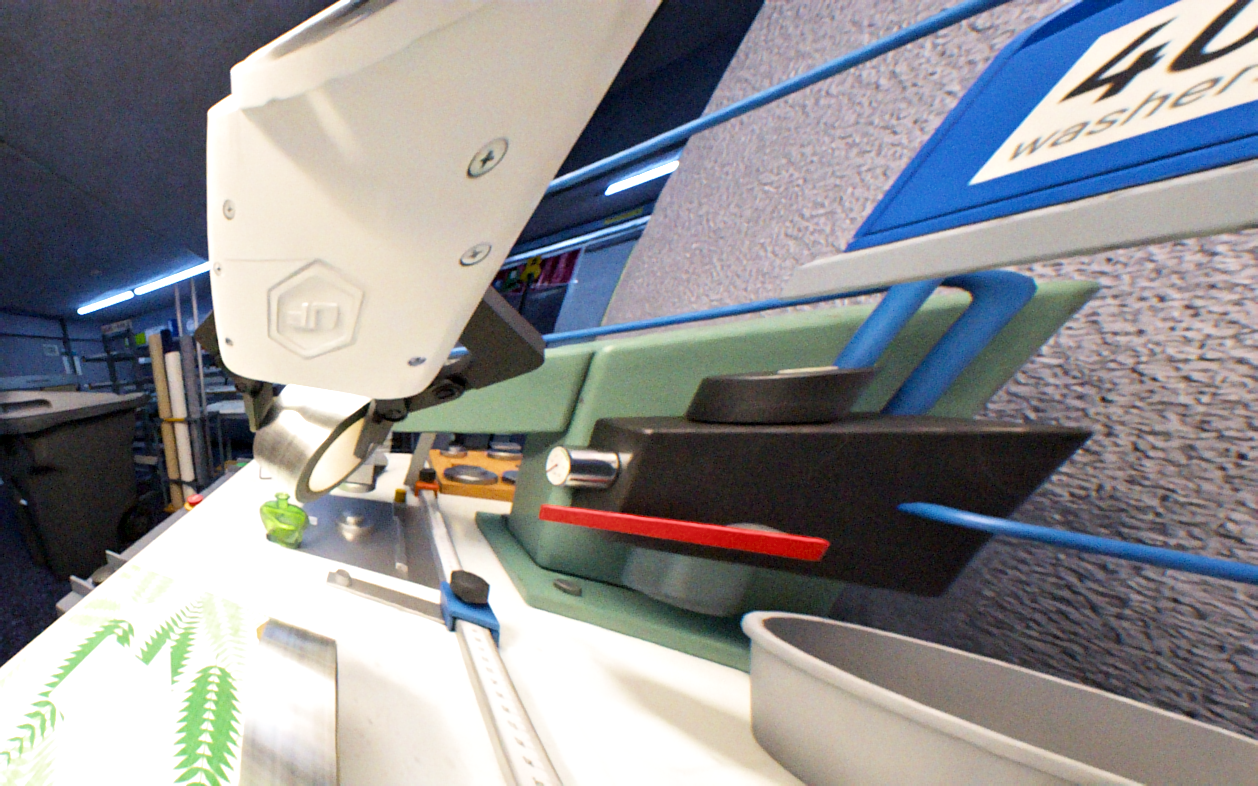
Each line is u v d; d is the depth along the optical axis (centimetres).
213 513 60.4
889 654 22.9
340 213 8.6
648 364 28.5
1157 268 26.8
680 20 157.5
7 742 26.0
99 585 46.1
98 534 171.0
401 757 22.5
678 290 49.3
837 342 25.6
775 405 24.2
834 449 23.3
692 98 177.4
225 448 424.0
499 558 39.7
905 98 36.6
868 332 23.4
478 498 55.9
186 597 38.3
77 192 179.8
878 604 32.6
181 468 224.8
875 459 23.0
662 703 26.0
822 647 23.6
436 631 31.1
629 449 26.8
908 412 24.5
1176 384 25.8
